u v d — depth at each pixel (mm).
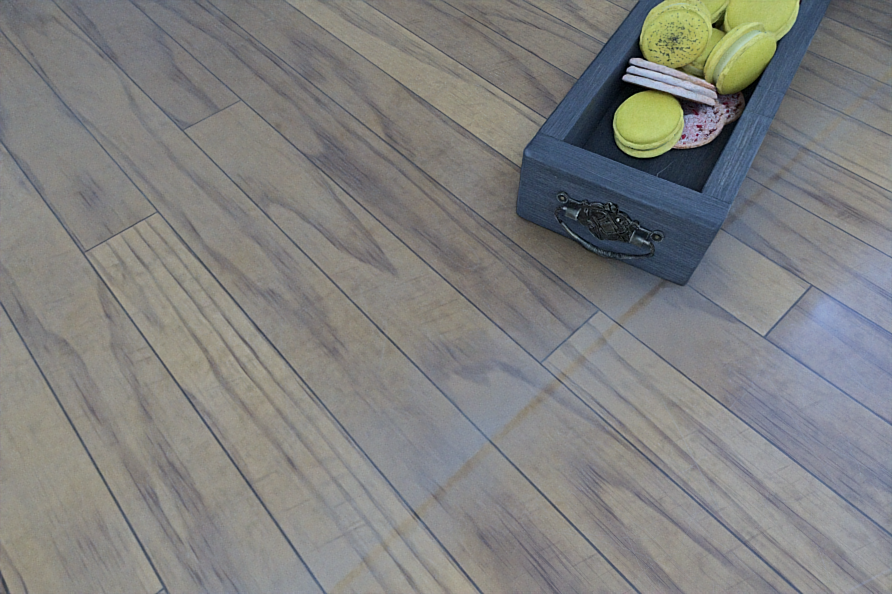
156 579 286
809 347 346
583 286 375
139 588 284
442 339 356
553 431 322
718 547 287
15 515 305
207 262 395
